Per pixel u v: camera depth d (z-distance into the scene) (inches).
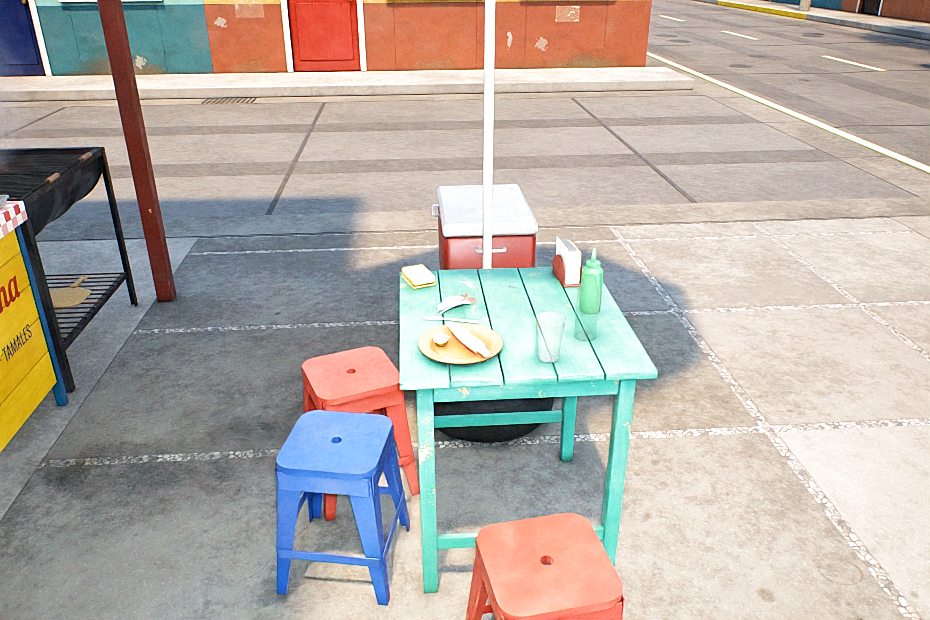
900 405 119.33
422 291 89.60
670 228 195.62
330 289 161.28
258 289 161.45
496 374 71.97
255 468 105.51
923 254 178.19
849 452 108.25
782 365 130.96
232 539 92.78
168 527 94.76
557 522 70.33
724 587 85.44
